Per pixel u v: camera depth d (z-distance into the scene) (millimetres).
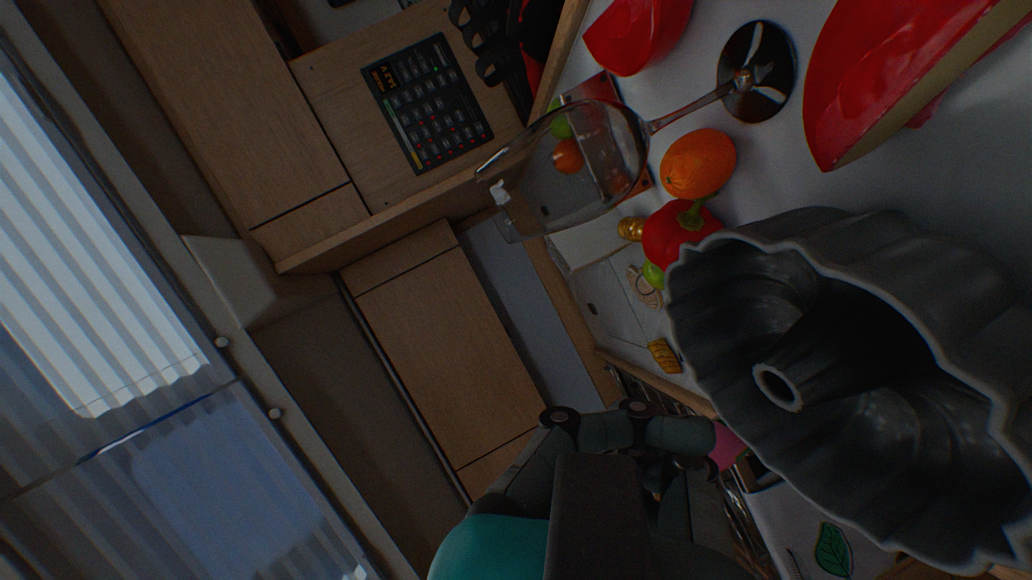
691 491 110
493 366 1083
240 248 712
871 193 241
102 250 597
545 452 107
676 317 378
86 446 570
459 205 997
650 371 827
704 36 296
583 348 1190
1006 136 176
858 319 254
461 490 1138
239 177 763
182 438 628
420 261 1034
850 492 299
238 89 750
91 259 595
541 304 1265
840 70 185
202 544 628
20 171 564
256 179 768
